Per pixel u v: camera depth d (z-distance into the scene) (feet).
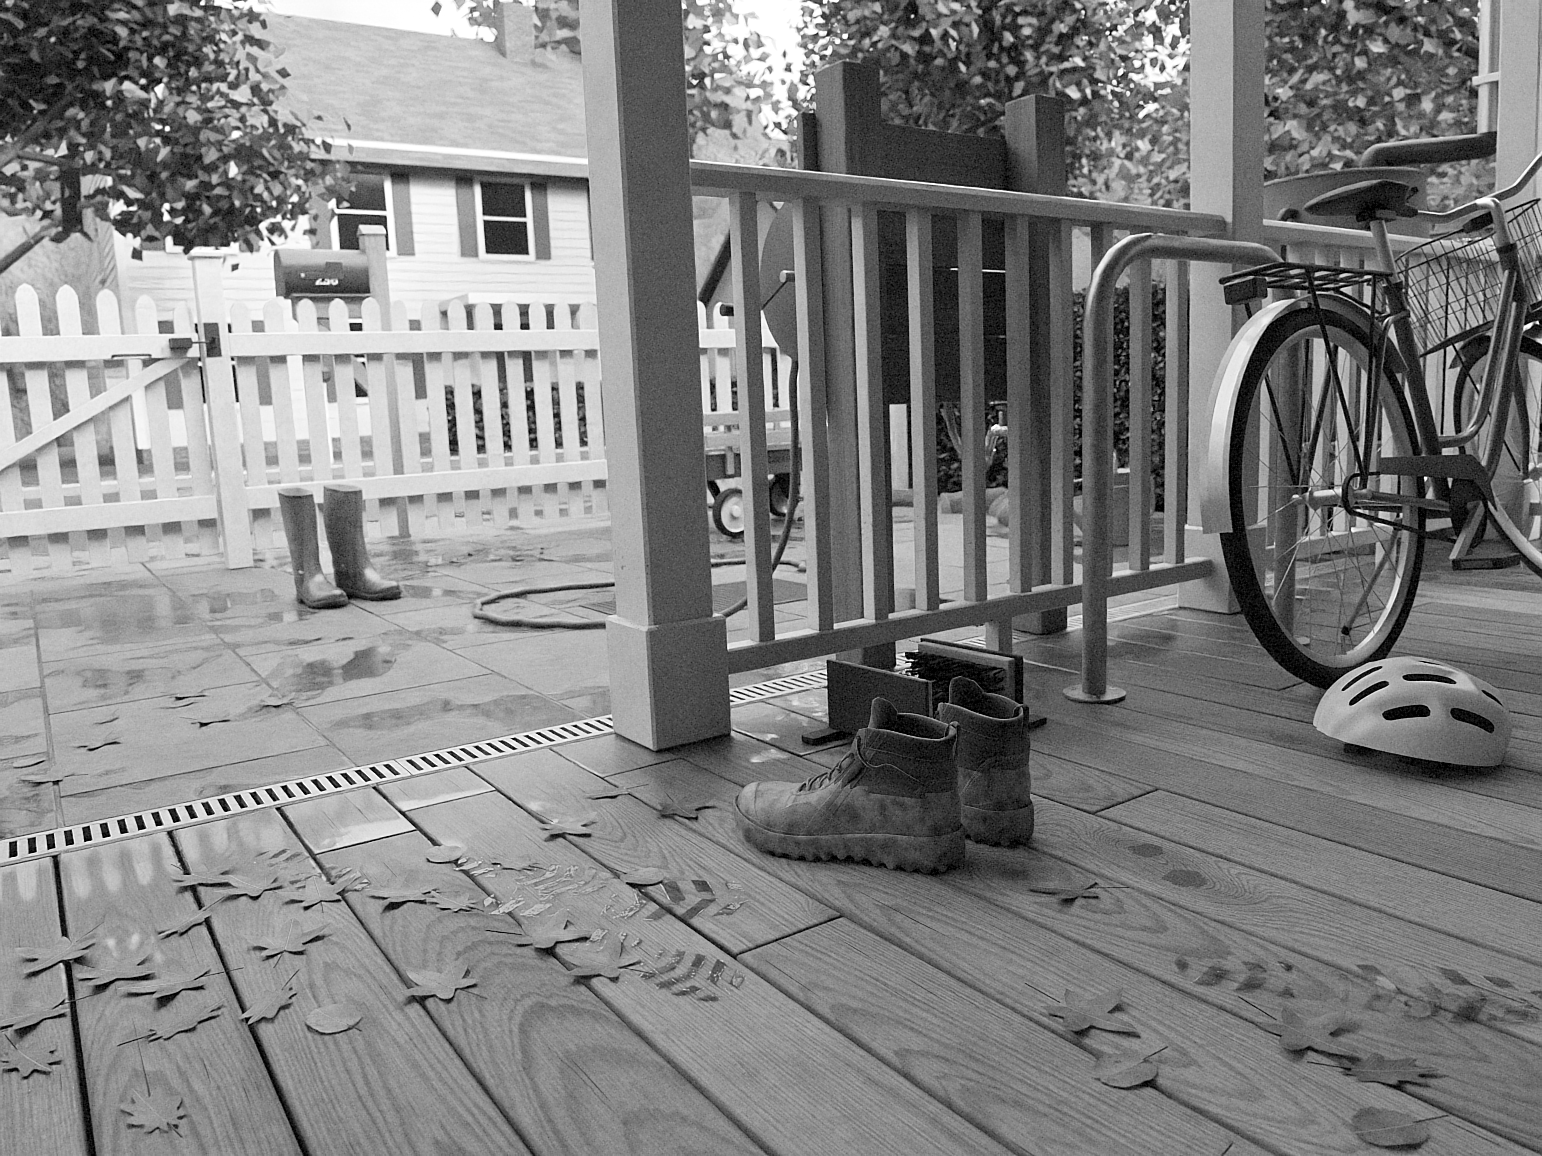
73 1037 3.259
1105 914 3.789
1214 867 4.111
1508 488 11.509
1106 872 4.119
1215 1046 2.989
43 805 5.326
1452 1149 2.517
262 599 11.402
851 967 3.516
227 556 13.851
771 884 4.151
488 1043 3.168
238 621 10.182
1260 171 8.275
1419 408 7.055
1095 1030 3.101
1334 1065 2.868
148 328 13.206
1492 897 3.743
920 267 6.683
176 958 3.732
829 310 7.037
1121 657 7.389
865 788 4.238
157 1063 3.106
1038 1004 3.252
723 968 3.546
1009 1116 2.743
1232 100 8.033
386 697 7.181
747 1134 2.760
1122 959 3.486
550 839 4.682
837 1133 2.711
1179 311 8.118
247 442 13.981
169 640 9.405
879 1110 2.793
